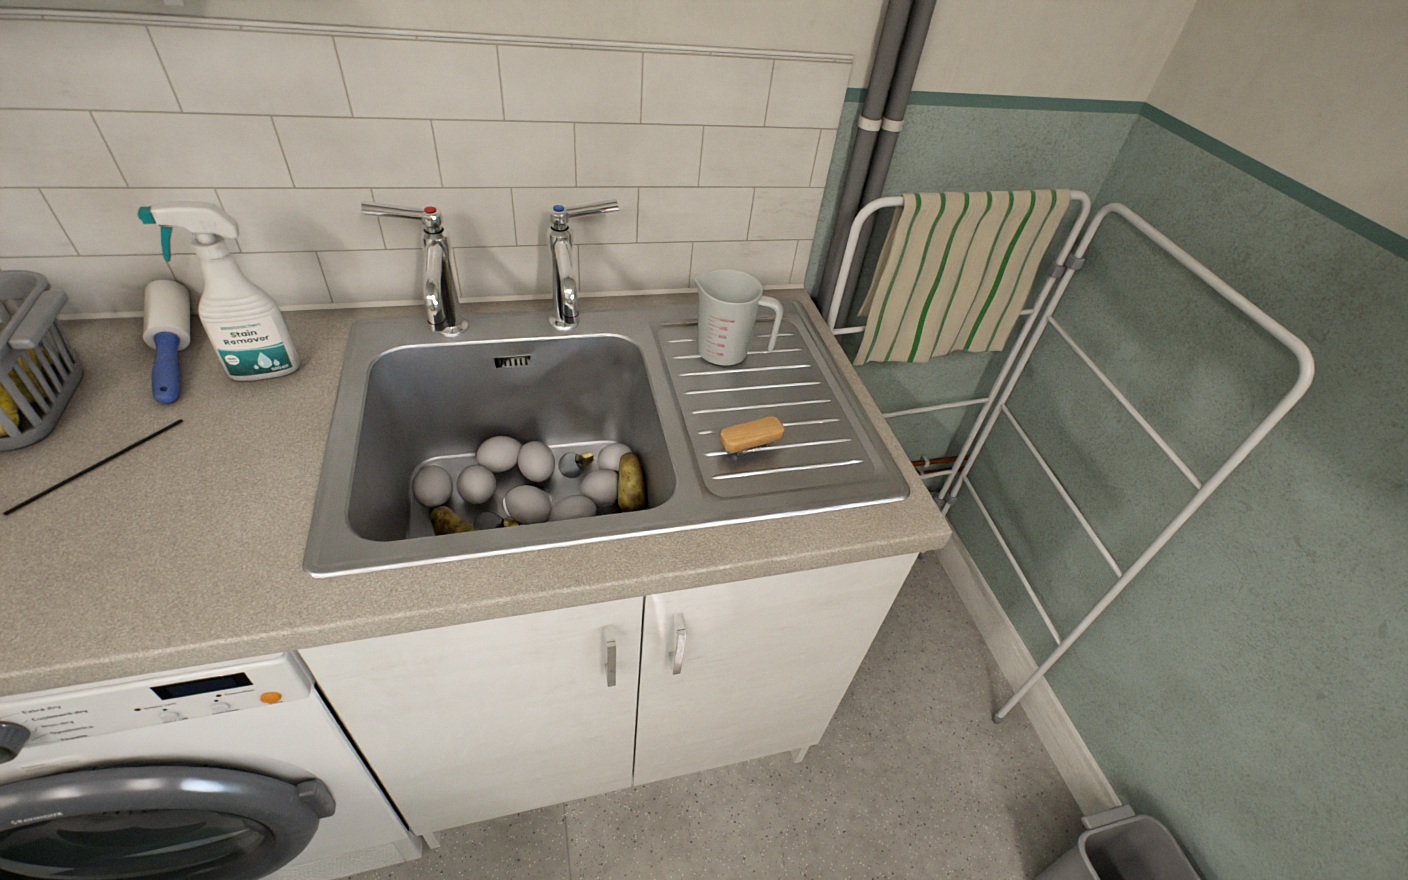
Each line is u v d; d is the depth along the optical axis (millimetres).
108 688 721
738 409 1047
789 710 1264
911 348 1370
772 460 977
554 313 1125
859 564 949
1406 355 905
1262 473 1101
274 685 789
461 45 902
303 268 1054
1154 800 1369
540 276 1168
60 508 781
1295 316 1031
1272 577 1102
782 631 1032
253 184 955
